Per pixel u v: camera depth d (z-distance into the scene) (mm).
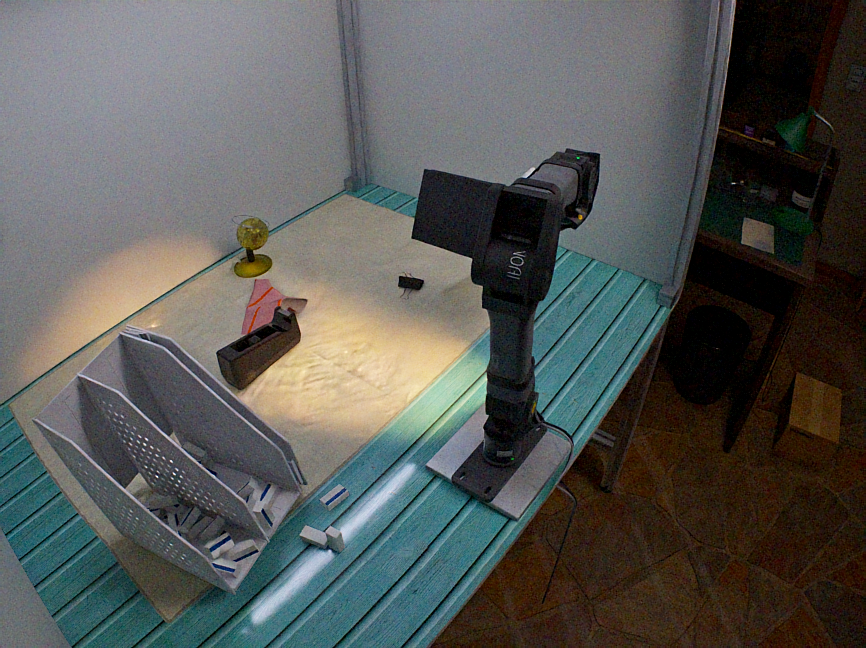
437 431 988
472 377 1087
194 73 1157
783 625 1304
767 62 6105
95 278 1157
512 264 648
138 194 1172
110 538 807
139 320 1254
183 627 700
